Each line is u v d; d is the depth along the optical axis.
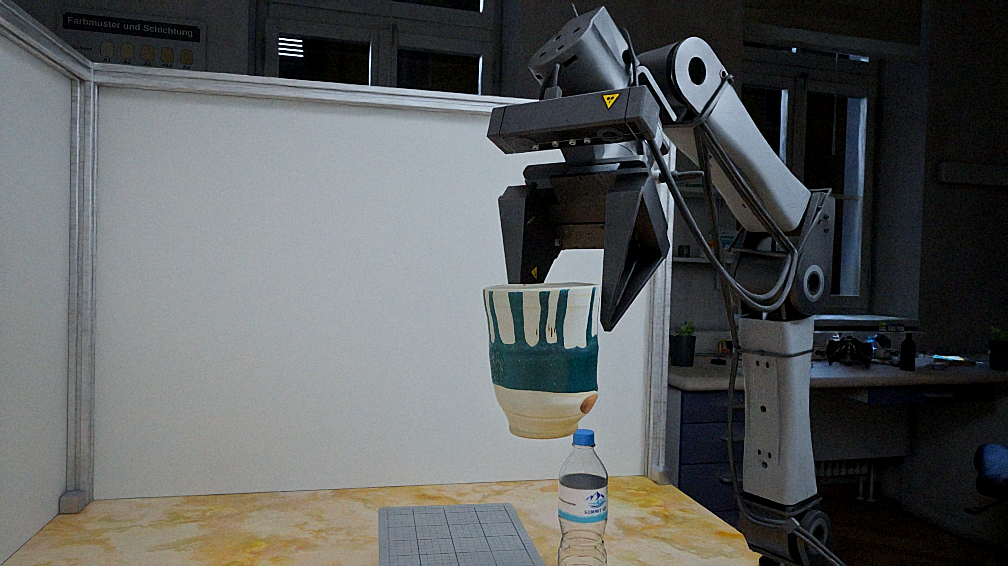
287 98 1.139
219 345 1.138
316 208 1.166
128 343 1.108
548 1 2.936
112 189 1.095
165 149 1.111
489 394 1.244
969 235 3.586
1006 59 3.613
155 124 1.106
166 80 1.081
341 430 1.187
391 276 1.198
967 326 3.602
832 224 0.694
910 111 3.584
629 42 0.544
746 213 0.691
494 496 1.174
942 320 3.557
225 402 1.143
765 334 0.695
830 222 0.692
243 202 1.140
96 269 1.094
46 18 2.444
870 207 3.773
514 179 1.241
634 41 3.048
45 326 0.981
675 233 3.133
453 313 1.224
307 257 1.165
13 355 0.888
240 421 1.150
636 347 1.305
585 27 0.517
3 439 0.867
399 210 1.197
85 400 1.069
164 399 1.122
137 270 1.107
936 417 3.279
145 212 1.107
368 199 1.185
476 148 1.224
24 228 0.911
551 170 0.521
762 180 0.644
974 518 3.080
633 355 1.304
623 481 1.276
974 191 3.585
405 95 1.167
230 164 1.133
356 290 1.185
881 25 3.439
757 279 0.695
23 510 0.926
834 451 3.289
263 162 1.145
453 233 1.220
